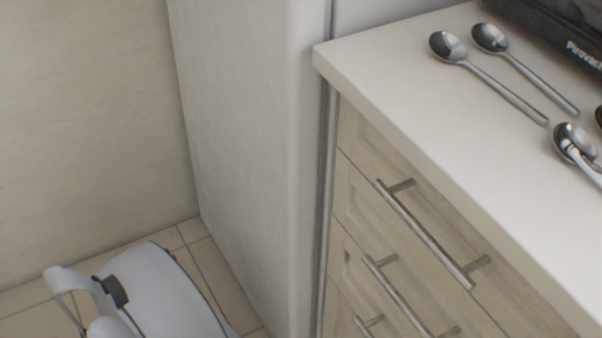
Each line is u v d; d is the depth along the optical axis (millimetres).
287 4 650
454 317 679
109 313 1081
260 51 771
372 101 598
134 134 1365
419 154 552
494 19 730
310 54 702
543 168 528
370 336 831
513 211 488
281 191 894
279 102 773
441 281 674
